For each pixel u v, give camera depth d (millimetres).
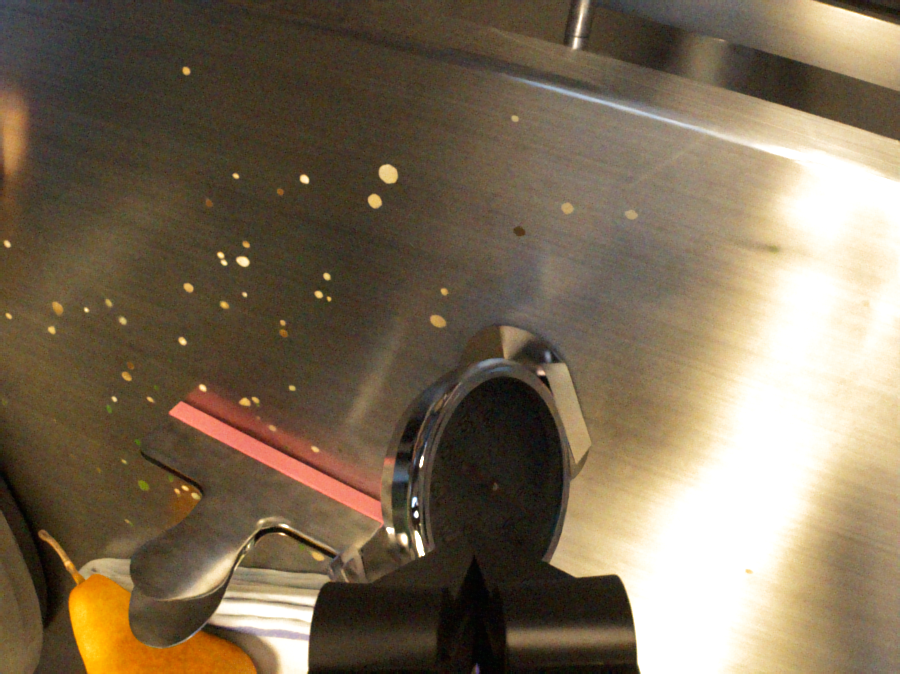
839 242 203
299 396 295
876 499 234
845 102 296
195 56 243
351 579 208
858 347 215
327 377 286
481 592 158
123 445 346
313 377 288
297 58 232
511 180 227
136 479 354
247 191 260
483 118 221
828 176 197
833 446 231
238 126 249
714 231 214
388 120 231
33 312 326
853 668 267
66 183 286
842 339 215
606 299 235
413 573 158
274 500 291
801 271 211
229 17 233
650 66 286
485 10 318
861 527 240
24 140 283
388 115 231
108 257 295
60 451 365
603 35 314
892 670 262
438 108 224
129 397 329
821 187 199
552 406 245
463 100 221
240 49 236
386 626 124
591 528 277
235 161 256
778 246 210
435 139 229
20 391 355
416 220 244
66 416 351
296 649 345
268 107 243
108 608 334
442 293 253
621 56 291
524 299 244
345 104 233
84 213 289
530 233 233
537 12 330
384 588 130
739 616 273
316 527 286
